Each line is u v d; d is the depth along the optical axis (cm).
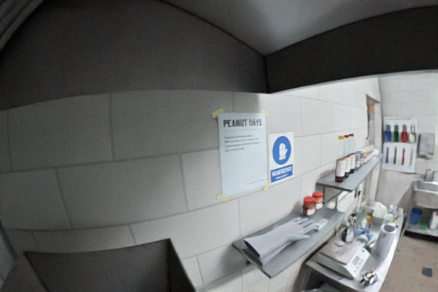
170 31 40.5
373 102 222.1
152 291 20.9
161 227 47.4
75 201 33.3
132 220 42.6
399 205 186.3
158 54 39.7
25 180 23.3
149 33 37.5
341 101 107.2
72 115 32.7
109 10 30.0
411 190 167.7
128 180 42.3
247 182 63.6
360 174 88.9
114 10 30.8
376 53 25.3
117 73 34.6
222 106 56.7
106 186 38.8
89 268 17.8
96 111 36.6
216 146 56.4
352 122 121.5
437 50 11.4
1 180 16.4
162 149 47.3
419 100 148.8
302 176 82.6
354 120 124.7
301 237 54.6
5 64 12.9
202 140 53.7
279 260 48.2
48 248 25.1
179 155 50.1
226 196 59.1
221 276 60.3
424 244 99.3
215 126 55.8
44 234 25.2
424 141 142.3
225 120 57.4
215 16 42.9
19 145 22.2
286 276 87.7
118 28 32.7
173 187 49.4
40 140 27.0
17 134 21.6
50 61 23.4
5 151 18.3
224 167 58.1
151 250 25.6
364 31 26.1
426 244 96.2
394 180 200.8
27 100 20.7
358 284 56.3
